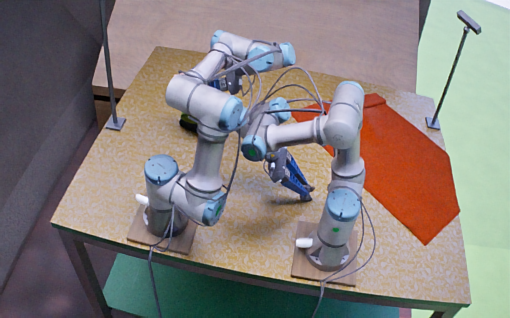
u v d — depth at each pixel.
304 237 1.205
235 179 1.361
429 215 1.301
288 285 1.132
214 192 1.020
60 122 2.489
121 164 1.364
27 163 2.192
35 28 2.542
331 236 1.061
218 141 0.961
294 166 1.287
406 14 2.186
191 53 1.867
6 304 1.756
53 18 2.704
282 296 1.724
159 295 1.677
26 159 2.195
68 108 2.578
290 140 0.982
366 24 2.183
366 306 1.706
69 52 2.737
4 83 2.218
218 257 1.152
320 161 1.449
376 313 1.682
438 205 1.337
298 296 1.729
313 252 1.125
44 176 2.261
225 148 1.457
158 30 2.223
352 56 2.155
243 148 1.017
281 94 1.700
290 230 1.236
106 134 1.458
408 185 1.394
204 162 0.986
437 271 1.155
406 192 1.370
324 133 0.929
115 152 1.400
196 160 0.998
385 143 1.537
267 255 1.169
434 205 1.336
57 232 2.107
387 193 1.361
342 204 1.029
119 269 1.742
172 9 2.241
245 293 1.723
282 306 1.690
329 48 2.167
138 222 1.193
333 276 1.118
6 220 1.958
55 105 2.498
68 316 1.779
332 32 2.181
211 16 2.223
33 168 2.216
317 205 1.311
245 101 1.648
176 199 1.045
